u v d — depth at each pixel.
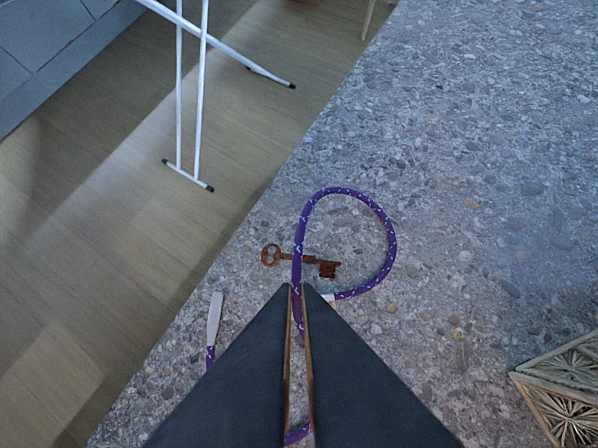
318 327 0.103
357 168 0.258
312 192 0.253
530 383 0.172
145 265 1.154
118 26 1.685
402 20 0.322
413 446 0.053
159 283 1.121
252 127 1.362
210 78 1.507
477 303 0.208
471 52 0.296
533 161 0.245
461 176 0.246
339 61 1.467
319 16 1.607
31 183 1.360
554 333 0.196
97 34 1.613
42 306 1.130
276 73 1.477
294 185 0.257
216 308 0.215
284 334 0.100
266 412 0.062
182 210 1.231
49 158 1.406
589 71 0.274
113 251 1.190
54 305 1.127
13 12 1.244
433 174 0.249
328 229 0.239
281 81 1.428
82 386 1.008
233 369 0.078
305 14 1.624
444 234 0.229
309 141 0.273
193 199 1.246
